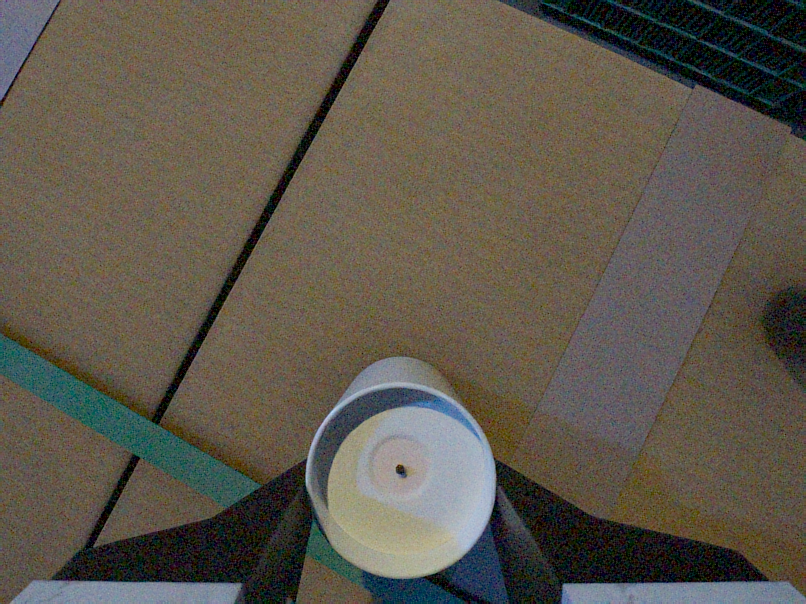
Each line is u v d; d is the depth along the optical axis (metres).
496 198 0.162
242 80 0.171
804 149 0.157
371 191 0.165
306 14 0.172
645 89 0.162
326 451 0.105
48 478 0.162
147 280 0.166
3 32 0.178
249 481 0.151
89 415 0.156
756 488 0.149
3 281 0.170
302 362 0.161
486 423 0.155
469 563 0.151
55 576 0.062
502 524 0.090
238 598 0.056
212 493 0.151
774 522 0.148
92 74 0.174
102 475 0.161
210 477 0.152
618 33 0.802
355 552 0.098
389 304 0.161
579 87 0.163
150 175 0.170
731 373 0.153
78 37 0.176
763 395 0.152
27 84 0.176
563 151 0.162
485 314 0.159
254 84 0.170
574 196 0.160
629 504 0.151
